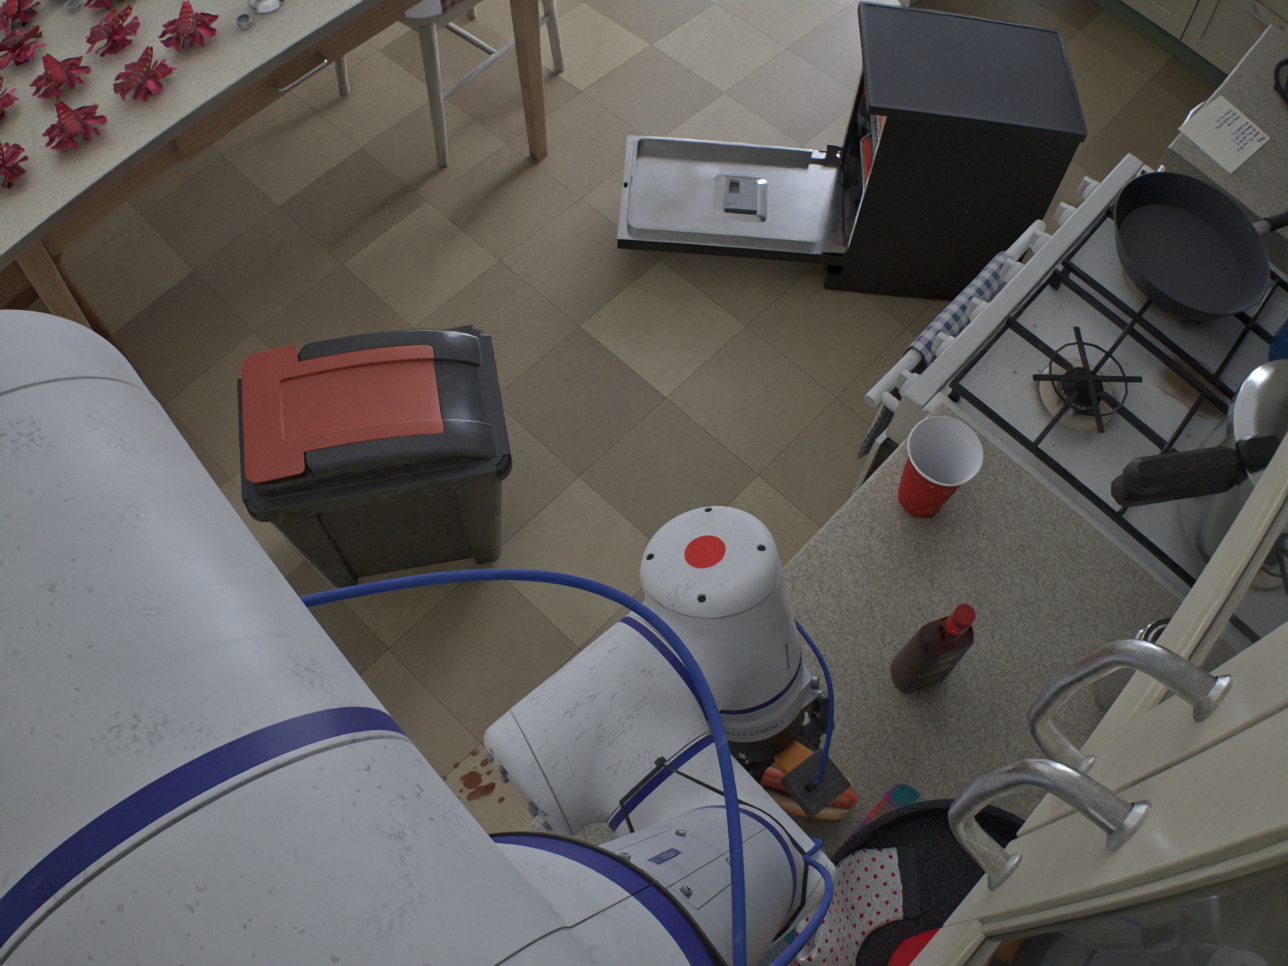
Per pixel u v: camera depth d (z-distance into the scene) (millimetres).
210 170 2534
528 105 2397
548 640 2045
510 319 2356
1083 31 2878
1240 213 1371
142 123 1605
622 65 2714
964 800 418
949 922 474
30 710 194
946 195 2097
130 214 2472
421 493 1715
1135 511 1257
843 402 2290
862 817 1041
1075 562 1167
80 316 1755
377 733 236
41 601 207
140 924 177
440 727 1964
